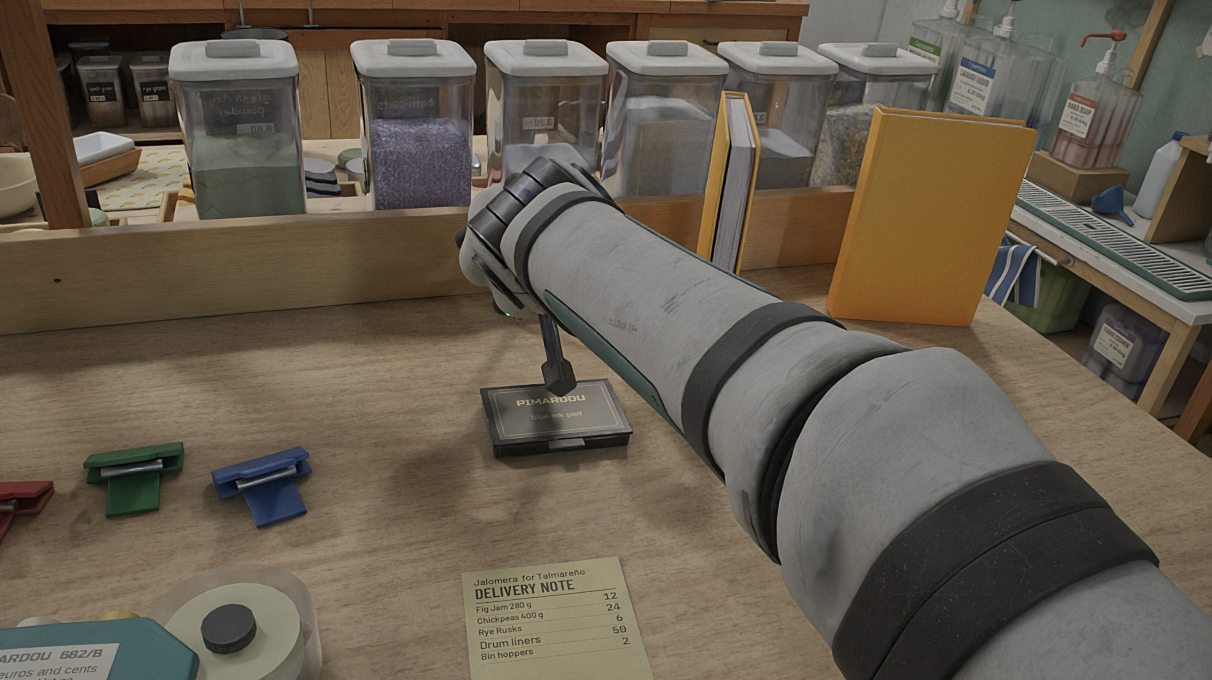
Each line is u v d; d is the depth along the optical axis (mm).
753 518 245
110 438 643
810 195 949
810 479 219
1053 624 175
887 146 798
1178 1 2432
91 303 757
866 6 3661
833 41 3699
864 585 208
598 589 555
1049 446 730
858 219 837
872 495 207
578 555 580
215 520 580
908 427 210
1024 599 178
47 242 718
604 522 609
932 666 190
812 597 228
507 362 775
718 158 739
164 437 649
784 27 2856
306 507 598
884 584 201
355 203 987
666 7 2666
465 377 749
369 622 519
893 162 806
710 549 594
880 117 786
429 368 756
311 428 673
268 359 749
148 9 2217
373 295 842
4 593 512
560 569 567
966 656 182
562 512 614
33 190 1155
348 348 774
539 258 397
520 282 424
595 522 608
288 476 608
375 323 814
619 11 2626
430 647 508
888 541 203
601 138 1477
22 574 526
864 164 824
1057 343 2508
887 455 208
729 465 250
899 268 864
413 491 620
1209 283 2070
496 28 3207
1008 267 2422
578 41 3202
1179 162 2178
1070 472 206
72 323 761
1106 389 818
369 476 630
